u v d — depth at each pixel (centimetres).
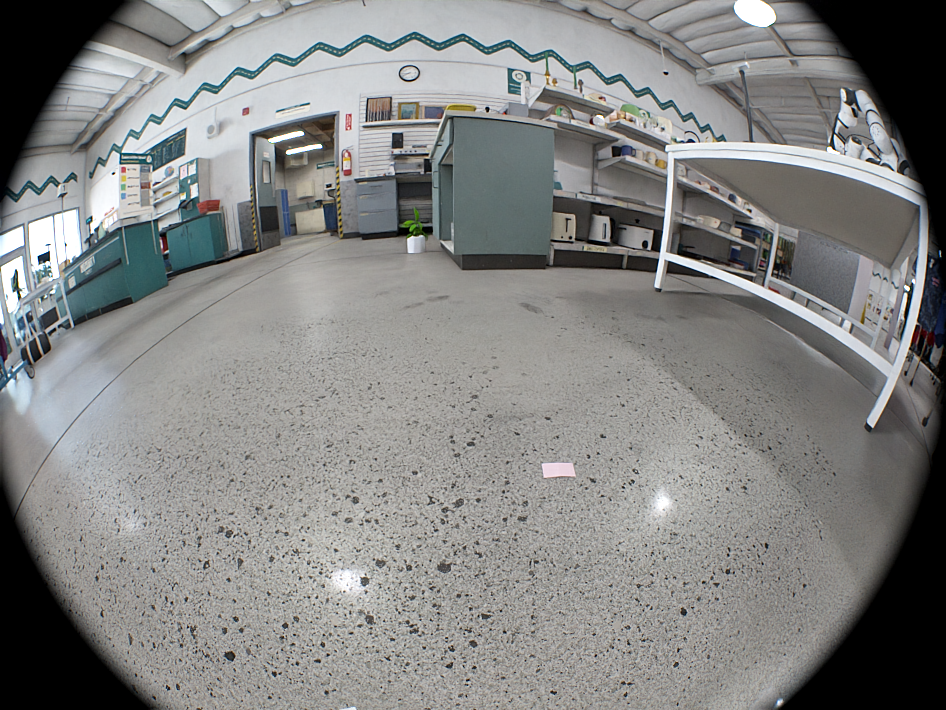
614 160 155.2
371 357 61.7
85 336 78.5
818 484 16.2
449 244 167.7
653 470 31.6
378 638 14.6
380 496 30.2
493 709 8.2
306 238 558.0
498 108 337.6
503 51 284.8
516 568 22.1
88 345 64.1
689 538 20.7
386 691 9.5
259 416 41.2
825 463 18.5
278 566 19.2
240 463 31.1
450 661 13.0
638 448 35.8
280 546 21.5
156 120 172.0
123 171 93.2
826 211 44.9
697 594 13.9
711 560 16.9
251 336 72.3
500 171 123.0
